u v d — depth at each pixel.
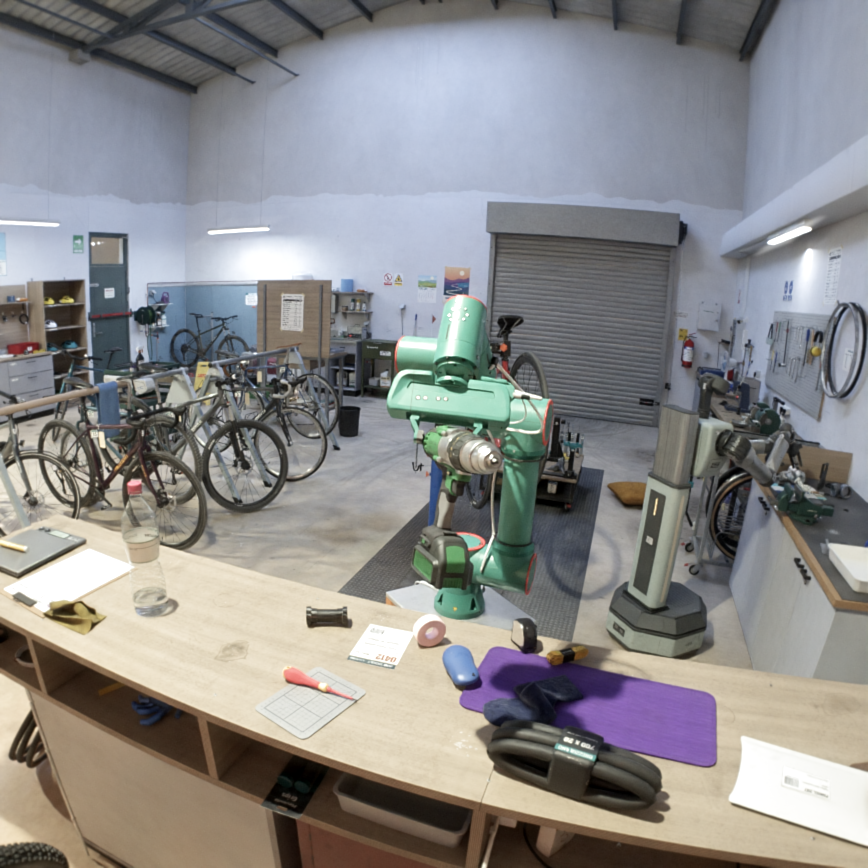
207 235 9.868
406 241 8.780
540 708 1.006
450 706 1.059
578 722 1.012
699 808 0.803
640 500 4.956
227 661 1.139
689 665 1.187
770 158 5.543
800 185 3.644
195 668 1.104
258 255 9.646
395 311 9.142
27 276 7.031
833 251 3.628
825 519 2.534
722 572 3.813
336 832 0.966
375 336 9.360
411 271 8.886
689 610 2.834
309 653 1.196
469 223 8.403
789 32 4.593
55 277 7.499
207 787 1.177
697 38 6.610
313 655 1.190
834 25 3.395
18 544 1.484
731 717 1.014
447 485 0.868
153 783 1.258
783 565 2.500
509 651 1.234
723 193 7.134
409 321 9.114
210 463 5.613
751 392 5.232
